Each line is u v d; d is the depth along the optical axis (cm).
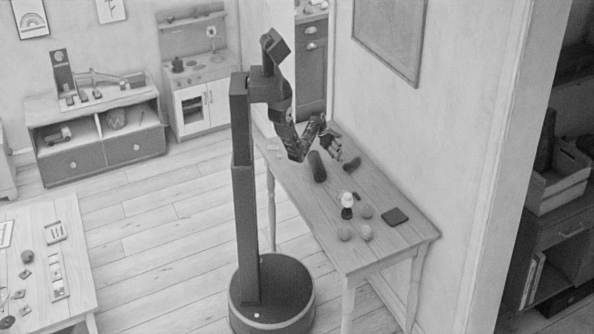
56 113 416.5
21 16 408.9
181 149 474.7
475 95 227.5
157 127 453.6
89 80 455.5
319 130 306.4
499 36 208.2
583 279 327.7
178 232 392.8
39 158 419.3
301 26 456.6
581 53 286.1
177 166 455.3
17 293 279.5
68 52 438.2
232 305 307.2
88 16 433.3
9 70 423.7
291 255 337.1
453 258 266.5
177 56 456.2
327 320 330.9
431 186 270.8
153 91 441.9
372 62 297.4
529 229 287.7
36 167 456.5
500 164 222.3
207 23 476.8
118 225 399.3
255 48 469.5
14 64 423.5
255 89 245.9
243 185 268.9
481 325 273.5
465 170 243.8
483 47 217.3
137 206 415.7
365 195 292.7
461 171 246.6
